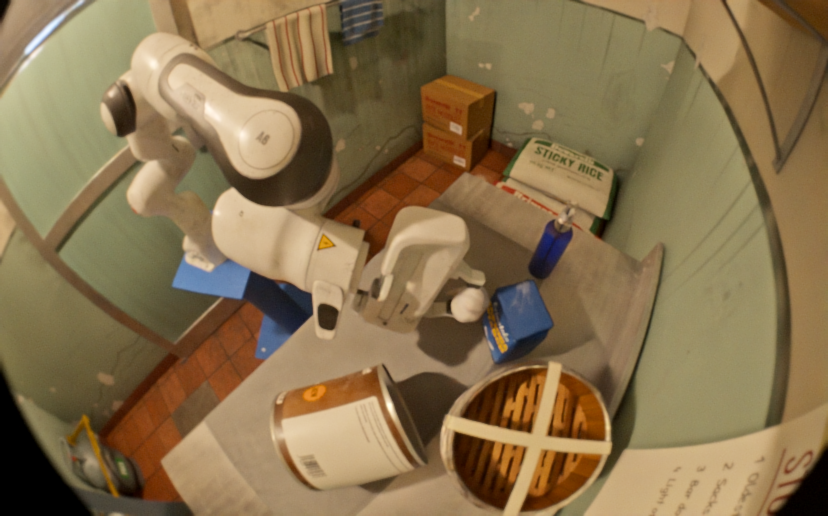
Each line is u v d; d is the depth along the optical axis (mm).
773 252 136
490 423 231
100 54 366
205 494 179
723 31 370
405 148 2059
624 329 405
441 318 467
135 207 431
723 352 153
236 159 188
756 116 222
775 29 142
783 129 149
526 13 1376
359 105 1520
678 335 264
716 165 349
